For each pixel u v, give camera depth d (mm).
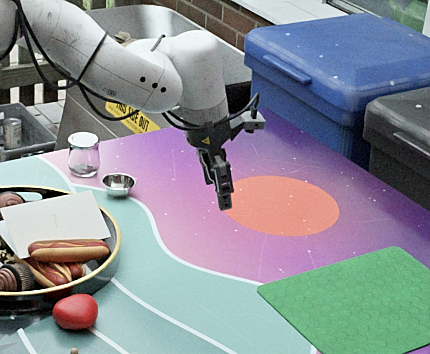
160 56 1403
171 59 1434
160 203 1998
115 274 1754
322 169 2200
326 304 1720
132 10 3967
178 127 1449
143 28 3951
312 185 2126
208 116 1468
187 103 1462
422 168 2150
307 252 1877
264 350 1595
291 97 2543
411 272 1838
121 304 1674
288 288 1754
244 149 2257
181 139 2275
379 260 1866
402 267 1851
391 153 2227
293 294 1739
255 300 1719
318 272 1810
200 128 1464
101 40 1327
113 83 1340
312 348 1611
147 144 2237
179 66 1427
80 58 1336
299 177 2155
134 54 1338
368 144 2448
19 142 3925
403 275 1826
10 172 2061
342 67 2410
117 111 3222
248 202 2034
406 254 1894
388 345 1629
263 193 2074
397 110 2214
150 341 1590
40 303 1625
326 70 2402
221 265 1811
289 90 2512
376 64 2440
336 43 2554
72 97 3473
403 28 2796
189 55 1410
